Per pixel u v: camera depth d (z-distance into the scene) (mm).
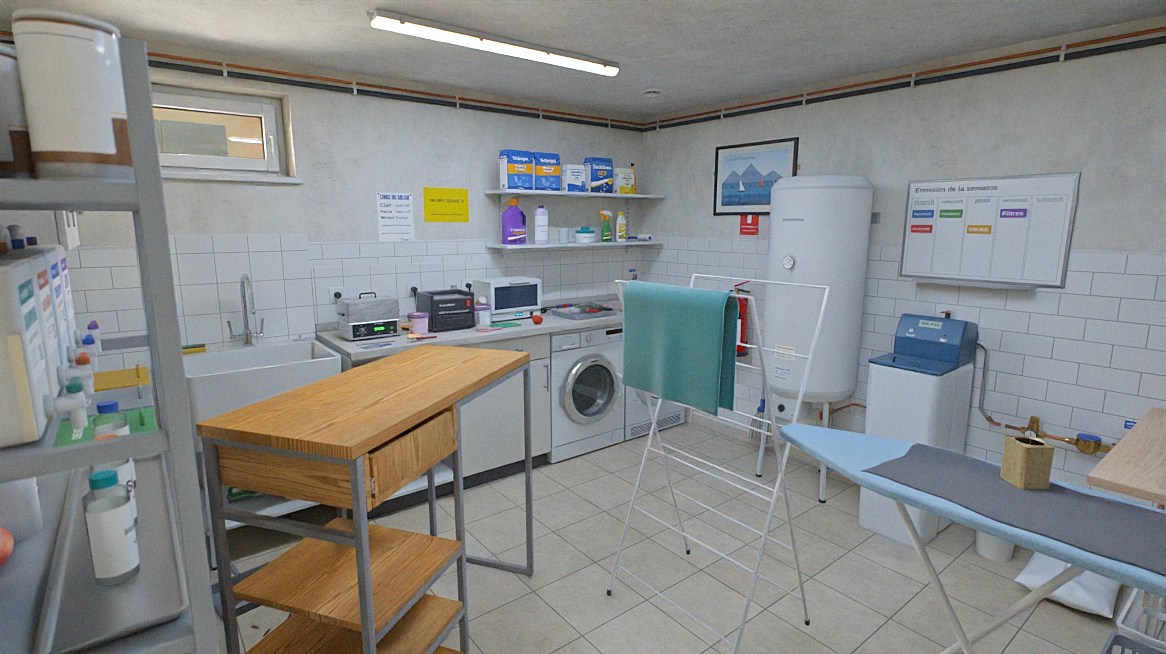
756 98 3658
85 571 1074
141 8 2183
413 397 1736
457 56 2811
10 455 767
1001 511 1270
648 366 2021
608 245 4407
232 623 1628
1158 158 2273
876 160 3119
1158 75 2250
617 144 4332
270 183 2954
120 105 833
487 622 2196
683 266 4286
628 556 2630
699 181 4088
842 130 3248
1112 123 2367
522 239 3702
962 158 2801
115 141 826
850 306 2965
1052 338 2595
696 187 4115
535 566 2552
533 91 3567
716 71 3080
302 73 2976
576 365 3580
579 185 3849
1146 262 2329
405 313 3483
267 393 2526
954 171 2833
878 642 2096
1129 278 2374
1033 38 2513
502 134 3729
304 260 3096
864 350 3277
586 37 2515
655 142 4382
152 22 2338
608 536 2797
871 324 3230
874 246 3172
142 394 2048
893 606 2293
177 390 858
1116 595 2277
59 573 1060
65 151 789
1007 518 1240
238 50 2720
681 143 4181
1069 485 1399
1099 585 2272
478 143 3634
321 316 3188
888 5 2134
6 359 778
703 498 3183
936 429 2588
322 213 3126
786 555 2641
